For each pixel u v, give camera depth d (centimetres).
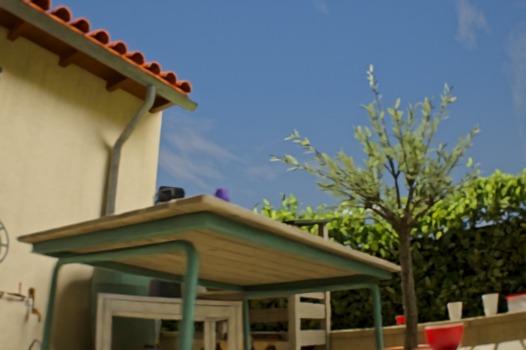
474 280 255.3
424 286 282.5
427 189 211.0
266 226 78.0
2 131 305.7
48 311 90.3
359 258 109.8
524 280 238.2
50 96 349.4
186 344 65.7
